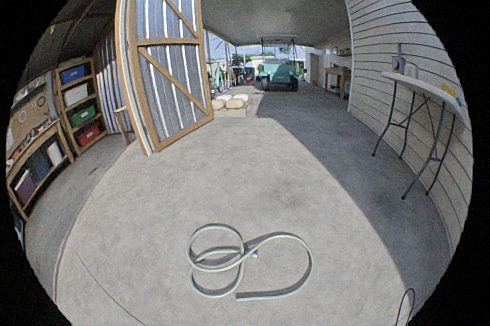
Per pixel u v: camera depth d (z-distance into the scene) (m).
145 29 0.684
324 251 0.434
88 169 1.119
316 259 0.415
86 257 0.338
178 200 0.738
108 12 0.687
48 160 0.957
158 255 0.465
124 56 0.684
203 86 1.533
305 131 1.356
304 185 0.757
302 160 0.954
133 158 1.197
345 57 2.975
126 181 0.899
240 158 1.036
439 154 0.284
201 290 0.358
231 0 1.738
